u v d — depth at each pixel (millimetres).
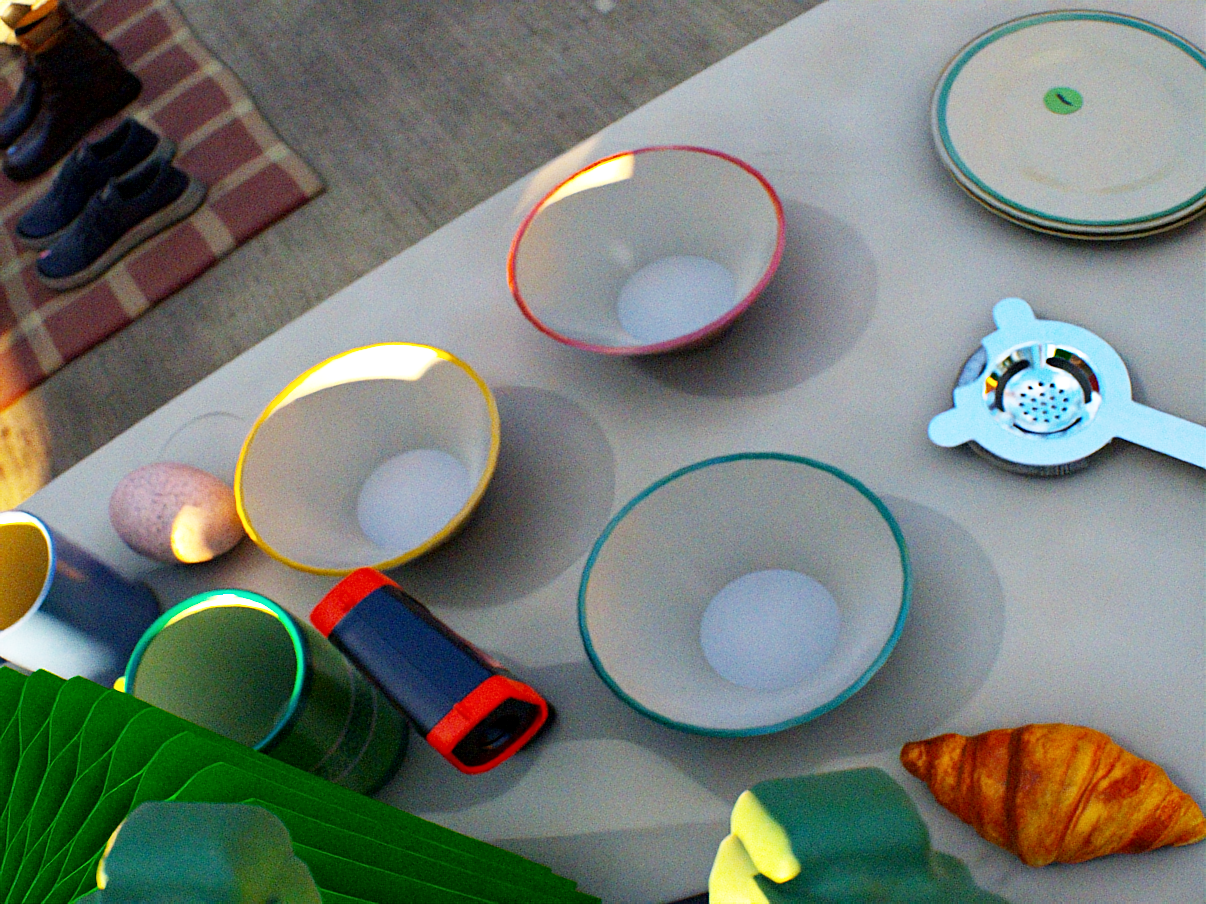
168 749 319
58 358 1944
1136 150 640
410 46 2051
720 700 555
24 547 690
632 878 555
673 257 710
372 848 359
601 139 782
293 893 112
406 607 487
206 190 2010
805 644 577
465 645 478
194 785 311
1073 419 586
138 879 106
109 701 335
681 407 669
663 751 581
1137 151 639
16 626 620
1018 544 573
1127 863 482
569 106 1859
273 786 334
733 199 669
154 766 317
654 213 699
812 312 672
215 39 2255
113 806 319
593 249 701
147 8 2384
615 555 578
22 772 329
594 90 1860
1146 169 632
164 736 336
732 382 667
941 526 590
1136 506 561
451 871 401
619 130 781
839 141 722
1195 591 531
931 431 597
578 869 565
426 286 768
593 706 604
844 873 106
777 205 634
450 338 742
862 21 764
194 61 2224
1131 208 618
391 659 475
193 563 723
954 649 559
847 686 509
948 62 697
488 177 1839
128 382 1877
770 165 729
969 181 656
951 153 667
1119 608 541
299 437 684
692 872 547
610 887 556
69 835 320
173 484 684
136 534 682
